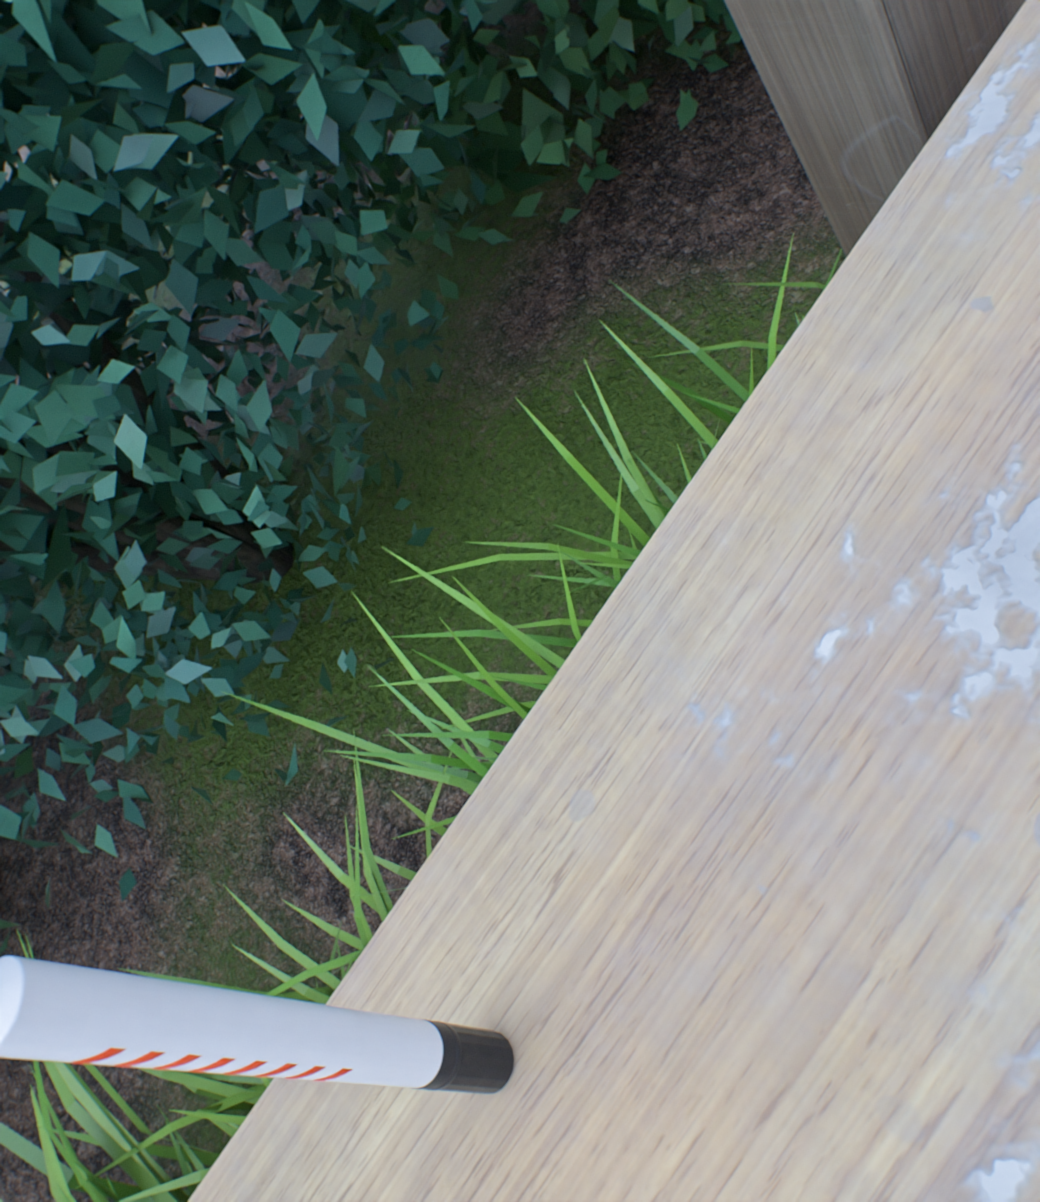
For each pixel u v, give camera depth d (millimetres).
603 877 261
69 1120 1588
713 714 263
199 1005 180
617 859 260
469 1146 249
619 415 1560
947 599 239
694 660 273
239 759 1736
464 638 1546
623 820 264
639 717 276
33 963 159
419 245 2141
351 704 1630
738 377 1452
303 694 1711
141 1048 169
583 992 250
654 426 1506
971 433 255
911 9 349
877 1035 208
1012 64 300
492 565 1579
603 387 1611
